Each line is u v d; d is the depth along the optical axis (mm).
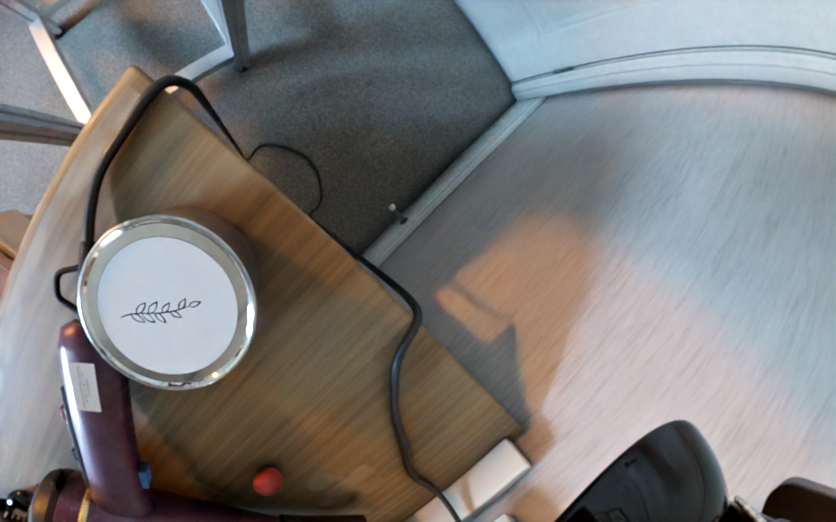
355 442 252
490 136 851
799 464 102
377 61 731
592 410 292
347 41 686
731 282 222
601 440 267
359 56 714
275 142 767
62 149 580
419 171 912
